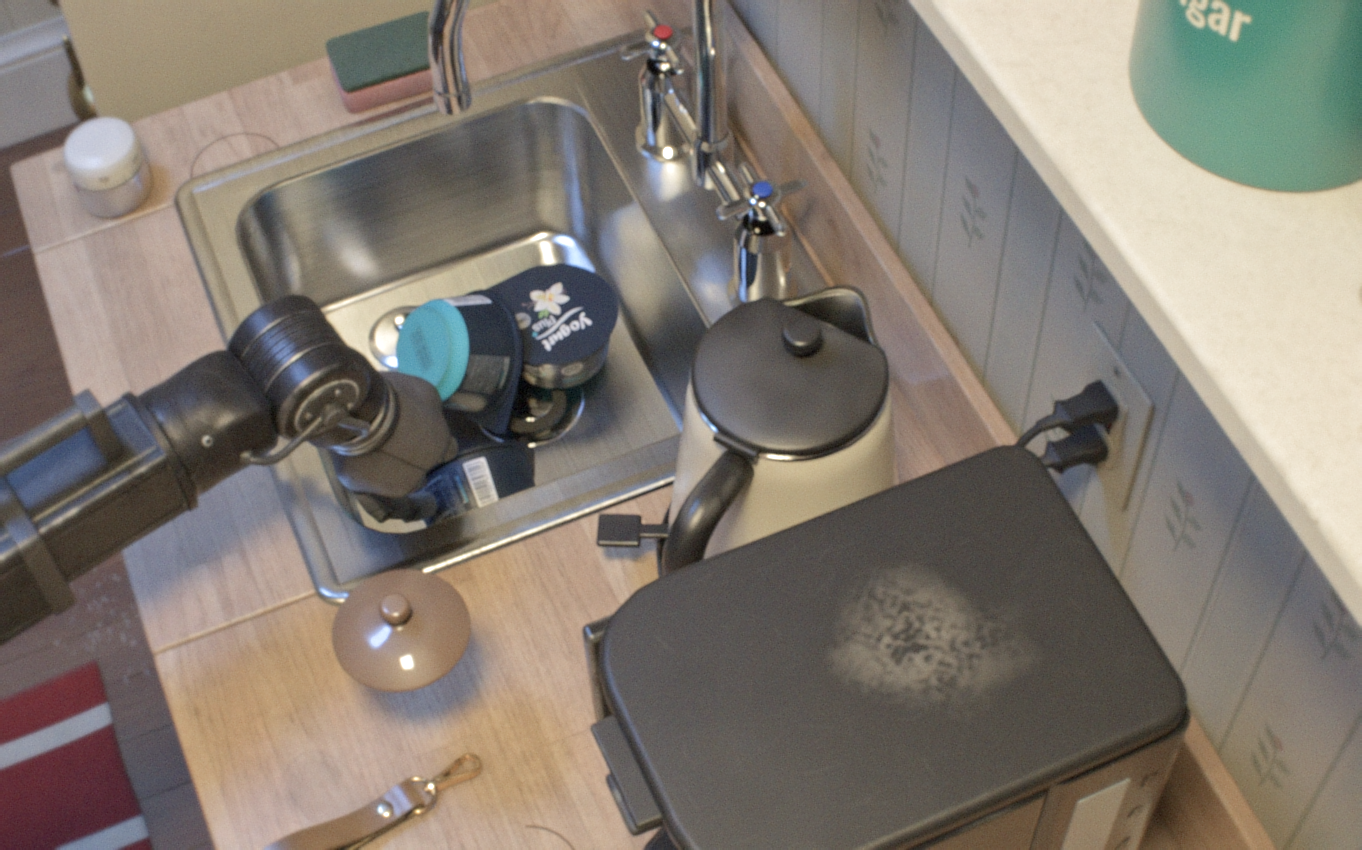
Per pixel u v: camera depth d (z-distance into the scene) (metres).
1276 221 0.665
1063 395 1.261
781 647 0.956
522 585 1.354
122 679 2.342
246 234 1.568
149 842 2.211
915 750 0.922
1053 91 0.702
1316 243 0.659
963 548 0.986
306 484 1.404
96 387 1.463
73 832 2.219
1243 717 1.166
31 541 1.114
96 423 1.125
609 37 1.663
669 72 1.531
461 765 1.276
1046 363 1.269
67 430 1.119
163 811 2.239
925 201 1.370
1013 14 0.726
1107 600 0.966
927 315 1.353
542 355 1.583
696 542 1.134
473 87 1.628
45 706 2.316
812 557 0.985
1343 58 0.617
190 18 1.645
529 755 1.279
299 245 1.631
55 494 1.143
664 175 1.566
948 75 1.253
